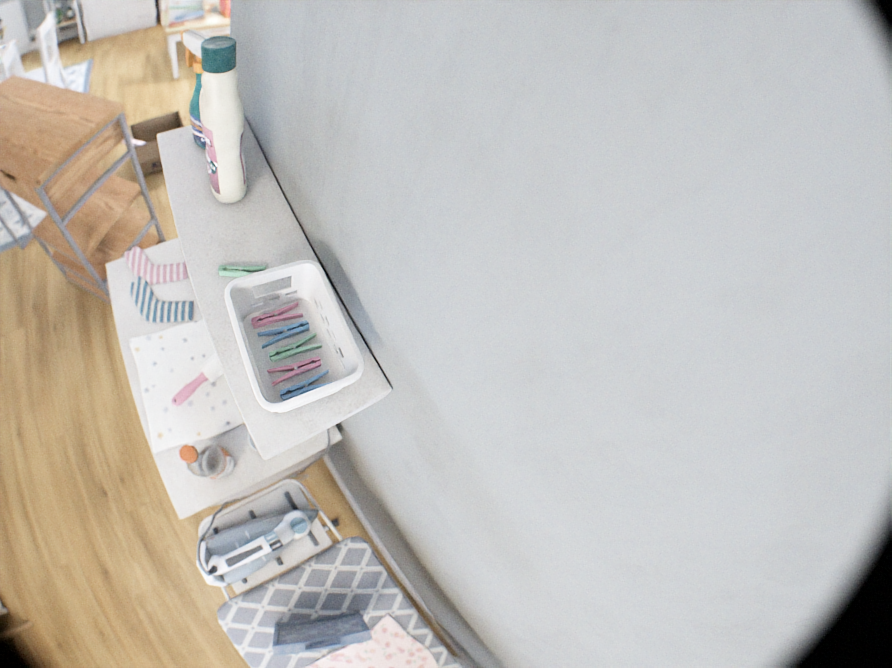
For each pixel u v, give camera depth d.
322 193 0.462
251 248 0.530
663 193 0.137
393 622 0.614
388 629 0.603
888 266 0.057
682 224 0.134
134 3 2.717
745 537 0.125
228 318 0.462
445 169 0.255
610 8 0.120
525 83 0.175
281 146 0.546
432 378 0.383
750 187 0.102
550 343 0.228
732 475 0.133
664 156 0.130
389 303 0.406
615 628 0.243
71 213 1.024
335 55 0.320
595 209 0.170
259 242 0.540
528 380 0.257
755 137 0.094
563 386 0.229
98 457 1.179
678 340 0.151
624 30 0.120
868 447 0.066
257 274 0.419
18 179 0.791
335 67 0.328
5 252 1.406
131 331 0.811
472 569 0.519
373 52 0.271
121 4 2.620
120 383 1.396
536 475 0.285
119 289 0.853
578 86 0.151
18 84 0.944
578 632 0.304
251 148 0.641
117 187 1.423
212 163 0.490
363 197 0.372
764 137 0.091
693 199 0.126
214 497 0.685
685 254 0.137
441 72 0.221
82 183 1.361
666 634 0.184
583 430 0.224
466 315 0.295
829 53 0.055
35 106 0.920
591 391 0.209
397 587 0.672
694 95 0.109
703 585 0.151
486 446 0.339
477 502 0.402
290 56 0.409
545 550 0.310
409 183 0.297
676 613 0.173
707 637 0.145
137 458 1.258
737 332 0.123
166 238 1.876
